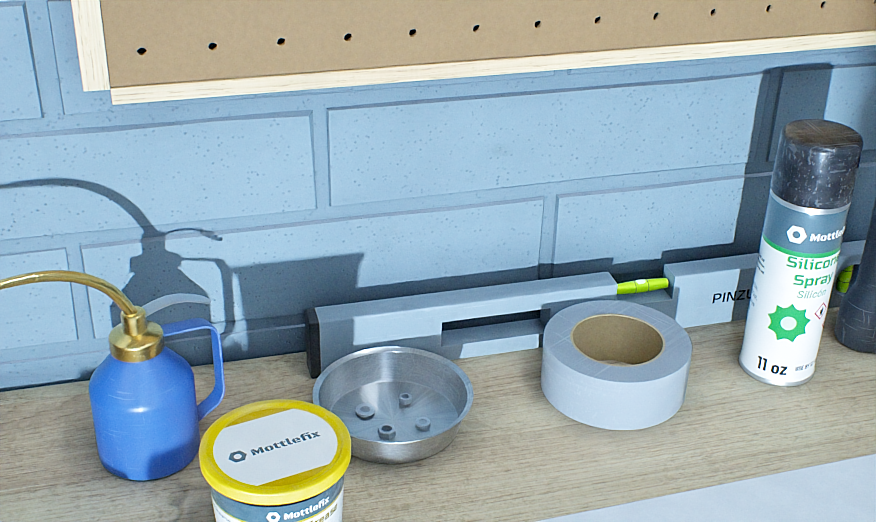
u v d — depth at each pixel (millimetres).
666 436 984
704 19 992
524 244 1085
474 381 1042
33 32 878
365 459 945
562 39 966
